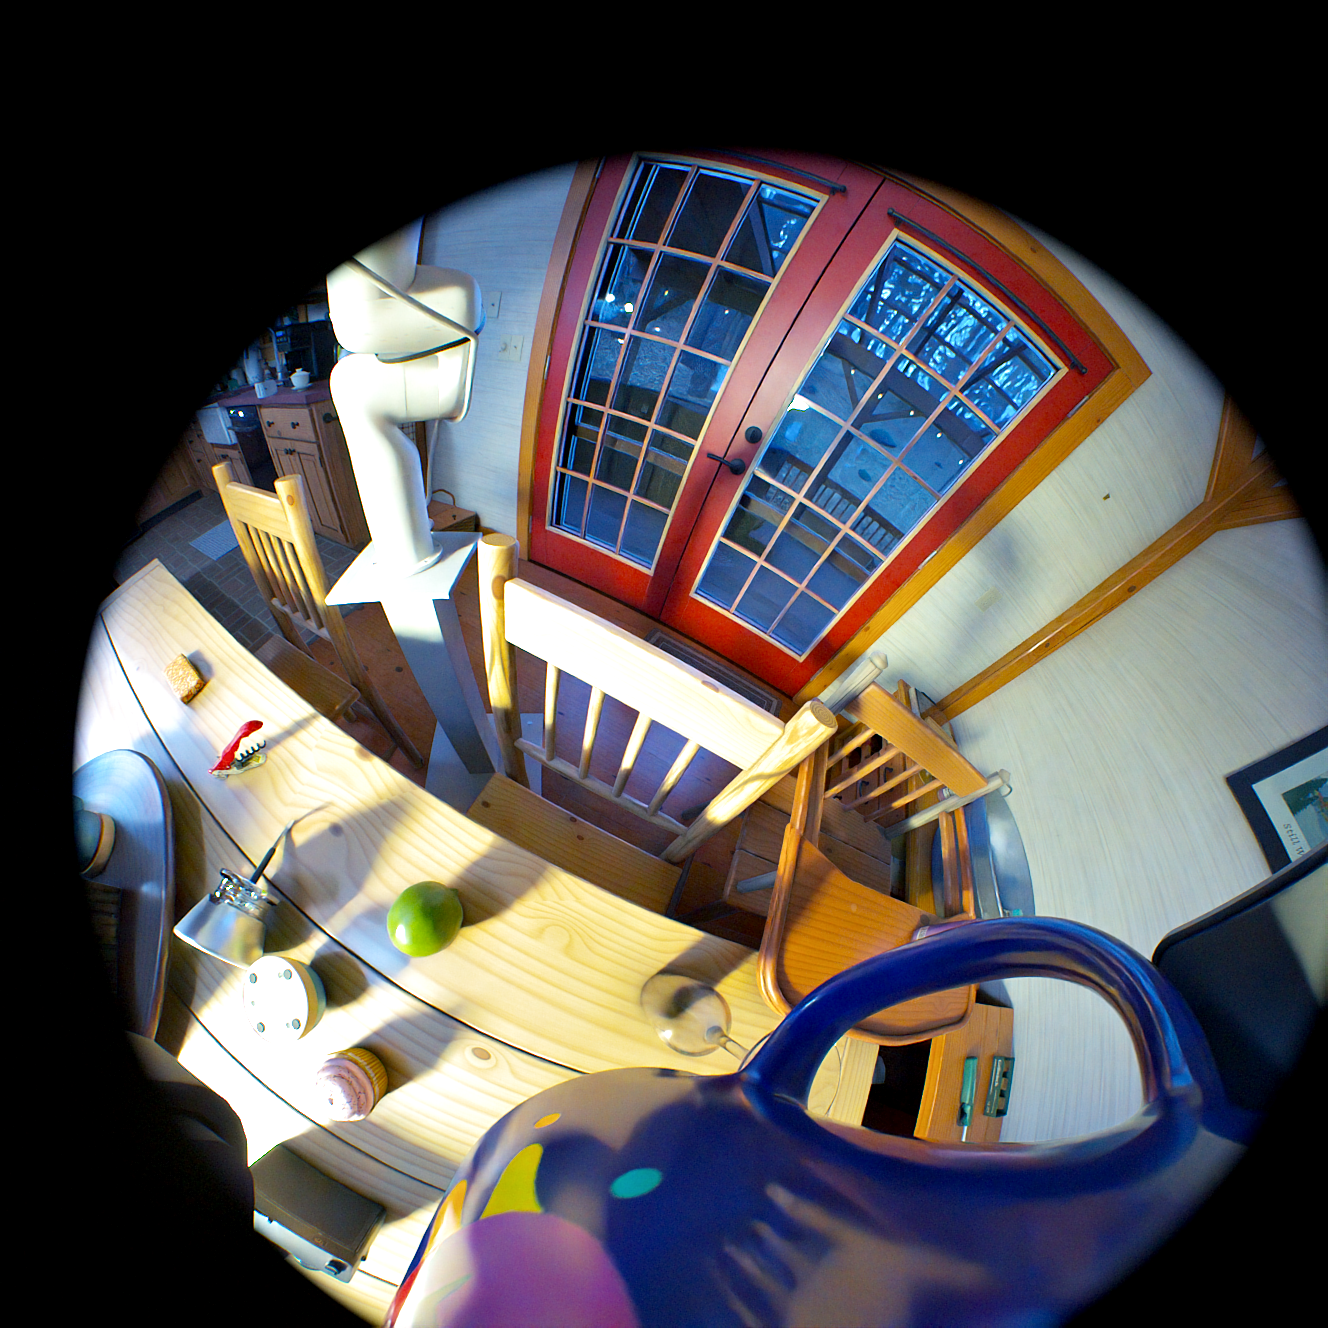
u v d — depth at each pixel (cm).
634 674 32.4
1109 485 40.2
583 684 125.9
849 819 74.2
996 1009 55.1
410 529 27.0
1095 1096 27.6
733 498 100.5
